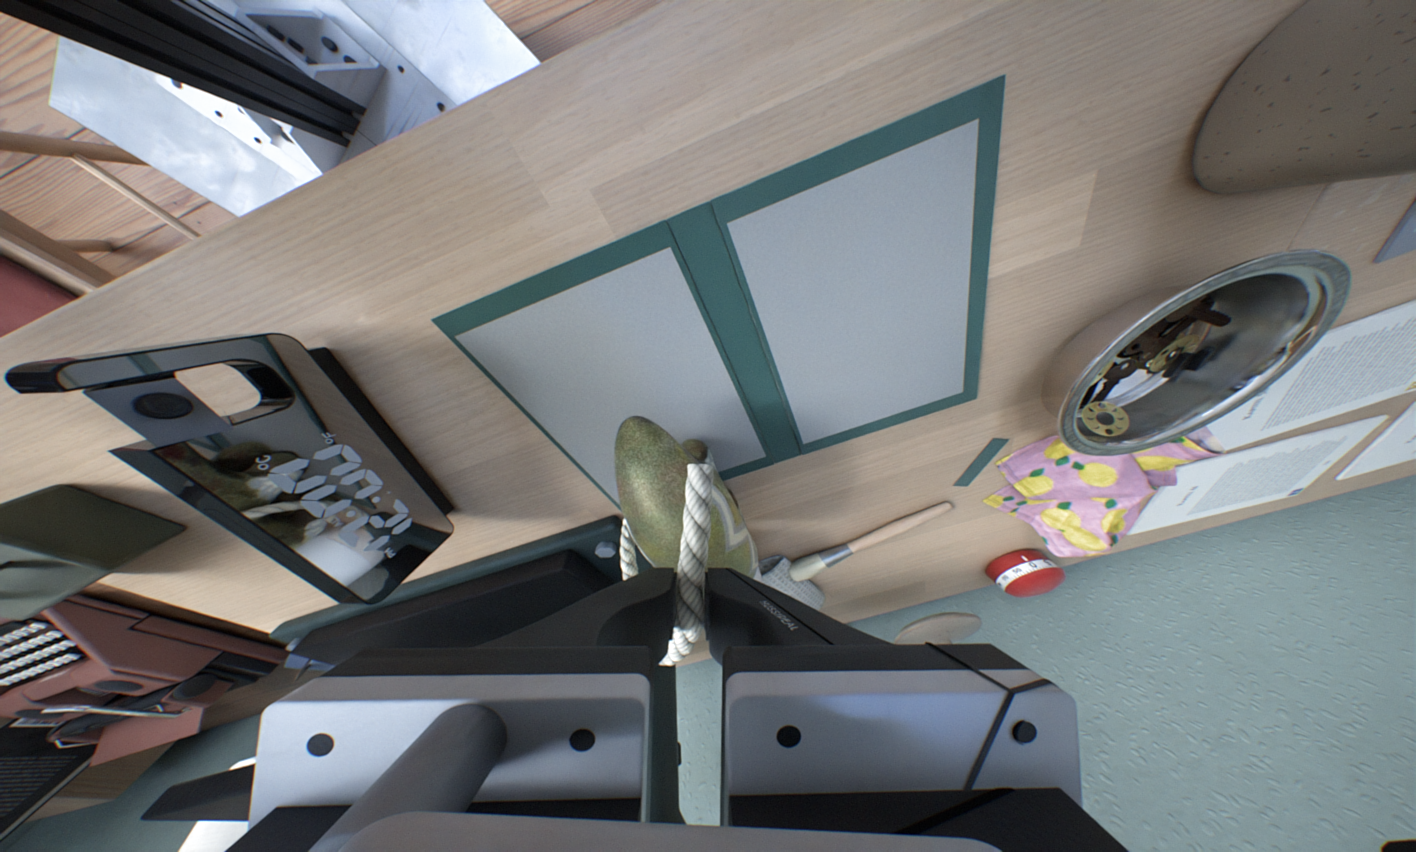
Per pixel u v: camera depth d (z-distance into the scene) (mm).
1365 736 298
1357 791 279
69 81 356
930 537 382
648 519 168
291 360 168
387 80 373
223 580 295
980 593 496
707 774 430
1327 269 183
